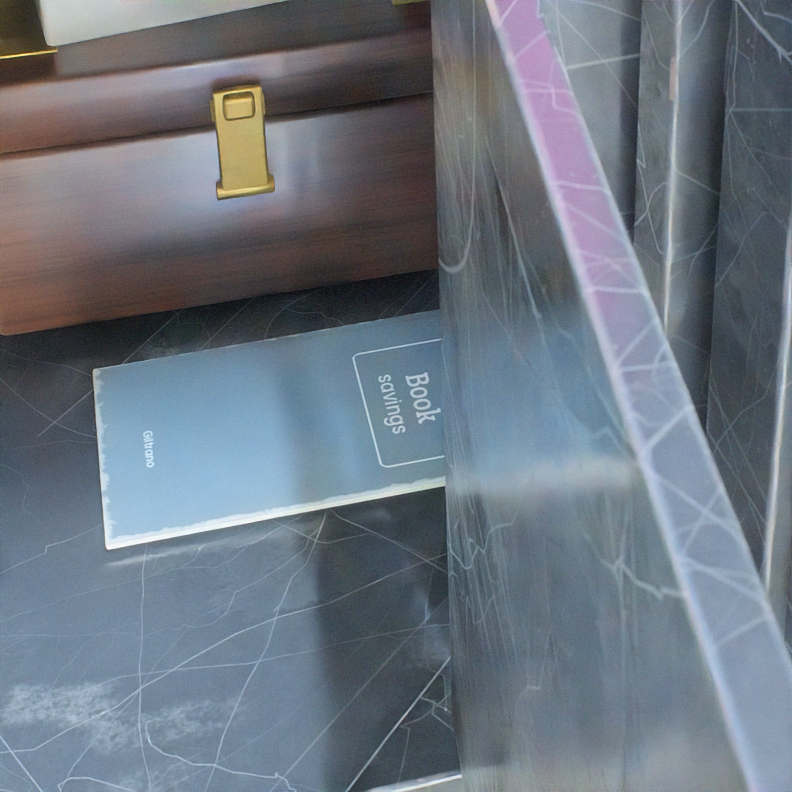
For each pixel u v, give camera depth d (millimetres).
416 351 654
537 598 320
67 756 523
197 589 573
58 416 645
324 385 642
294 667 544
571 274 257
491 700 409
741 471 408
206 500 598
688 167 403
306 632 555
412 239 684
